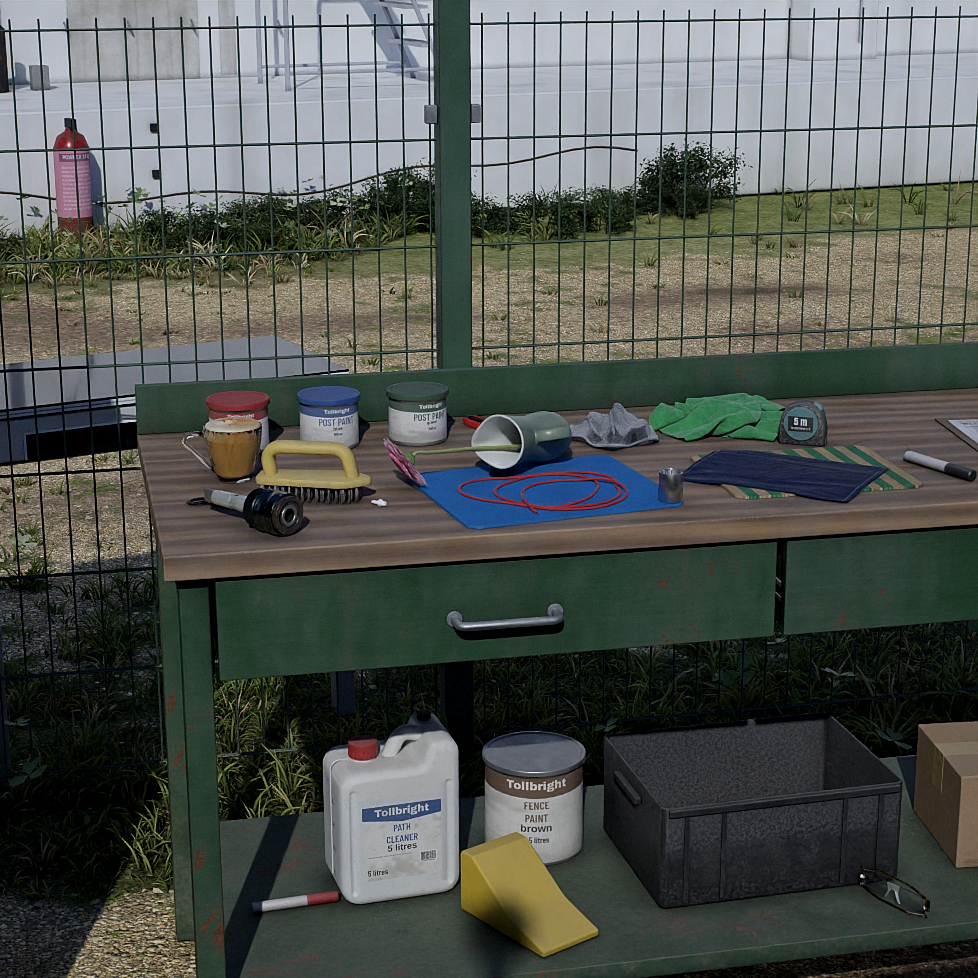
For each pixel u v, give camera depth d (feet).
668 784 11.069
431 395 10.178
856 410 10.950
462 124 12.215
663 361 11.002
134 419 13.063
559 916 9.904
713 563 9.104
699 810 10.014
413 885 10.244
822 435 10.186
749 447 10.201
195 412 10.519
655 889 10.185
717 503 9.236
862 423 10.672
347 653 8.841
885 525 9.187
